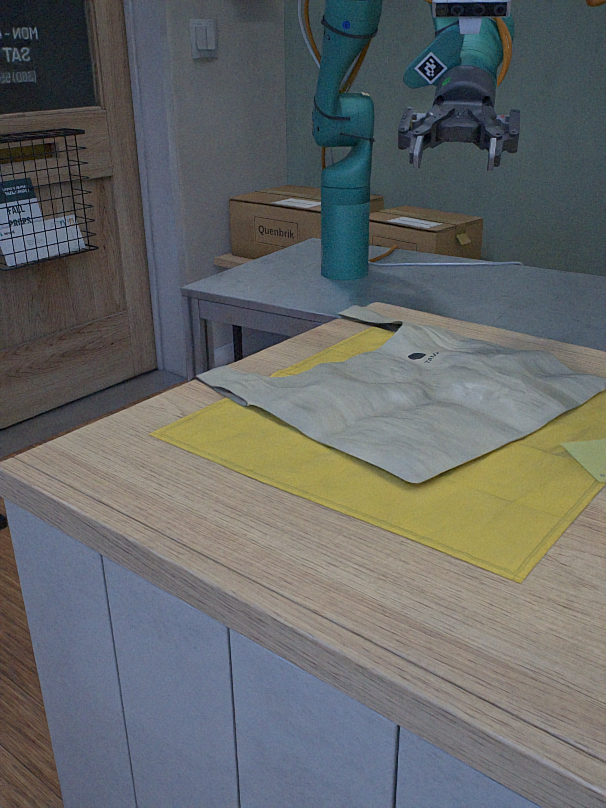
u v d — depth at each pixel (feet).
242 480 2.356
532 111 7.764
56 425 8.370
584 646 1.701
